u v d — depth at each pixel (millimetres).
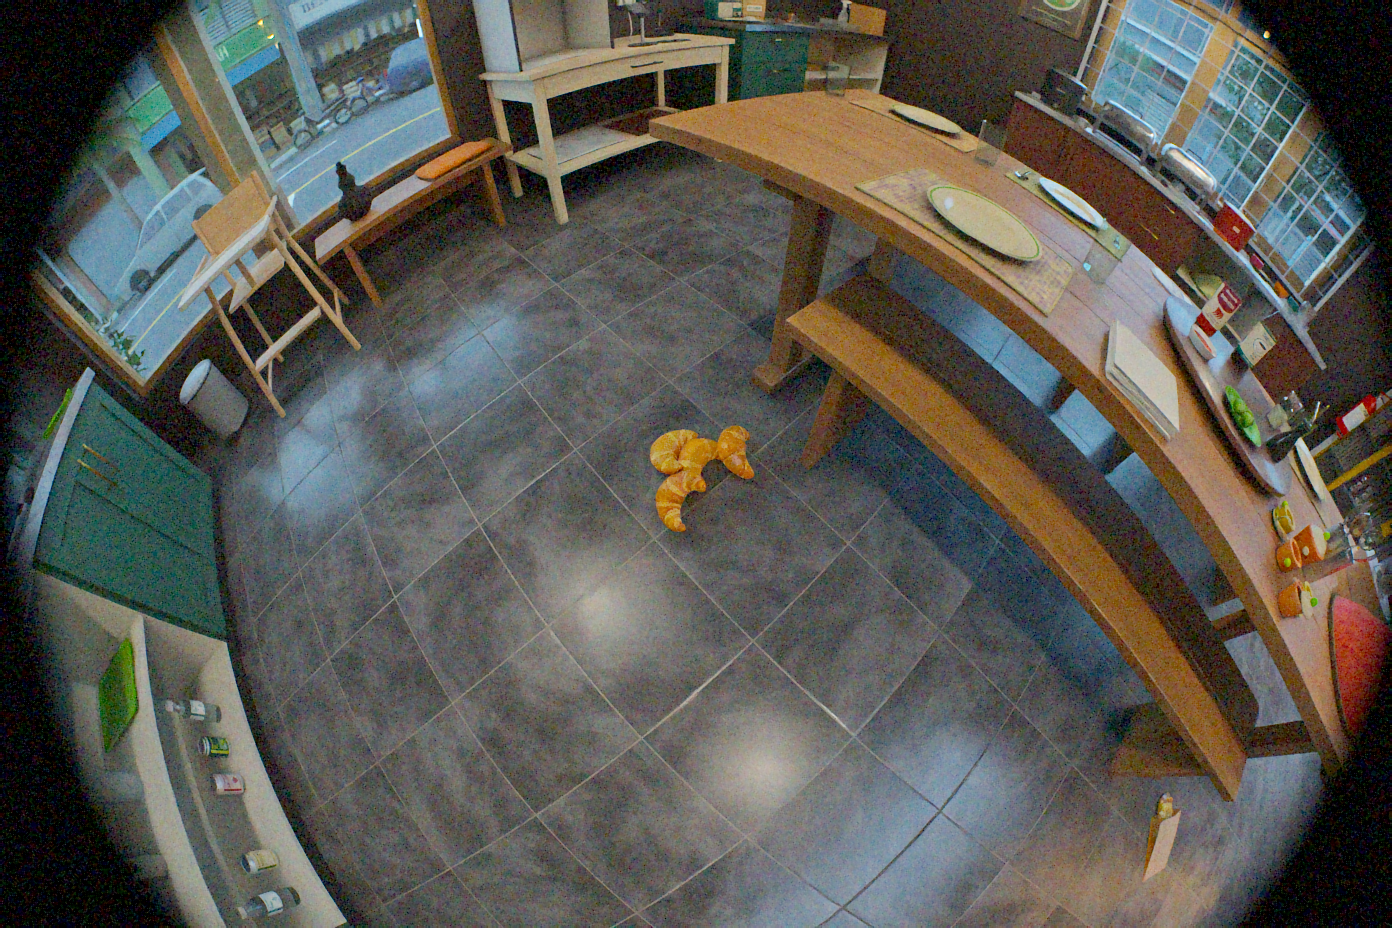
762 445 1234
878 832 740
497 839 708
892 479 1190
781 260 1646
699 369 1359
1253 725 343
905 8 1794
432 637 949
